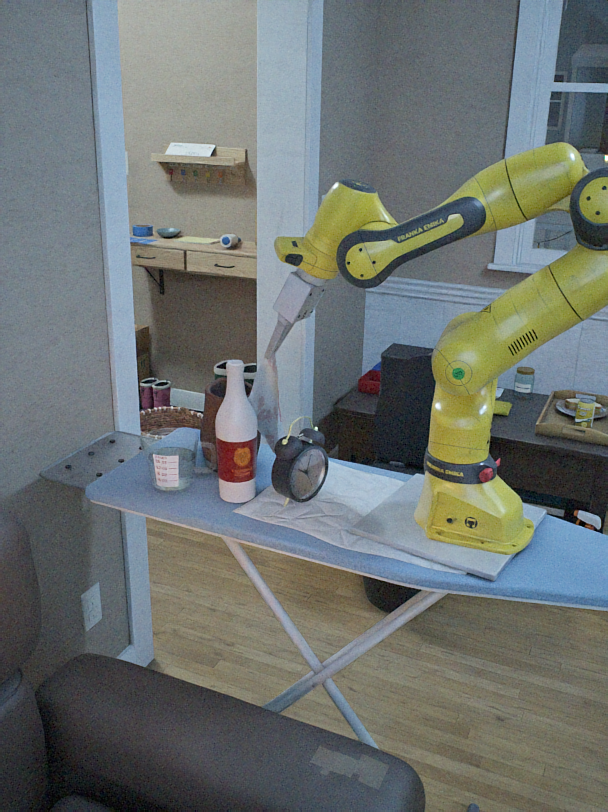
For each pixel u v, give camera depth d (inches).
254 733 54.50
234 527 59.57
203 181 155.51
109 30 71.70
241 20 142.67
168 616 106.18
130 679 59.28
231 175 152.65
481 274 139.76
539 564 55.82
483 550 56.23
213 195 156.31
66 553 80.01
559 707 91.60
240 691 93.13
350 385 150.00
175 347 171.81
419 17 130.26
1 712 51.20
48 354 72.73
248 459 61.77
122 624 91.67
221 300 163.28
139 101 156.32
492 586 53.47
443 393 57.39
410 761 83.72
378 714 90.09
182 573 115.78
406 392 109.09
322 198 123.28
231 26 143.78
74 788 60.15
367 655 99.64
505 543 56.43
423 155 137.24
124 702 57.04
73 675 59.79
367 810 49.31
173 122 154.76
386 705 91.46
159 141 157.36
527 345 52.29
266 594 69.45
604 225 47.18
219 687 93.68
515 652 100.69
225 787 51.80
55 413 74.97
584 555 57.07
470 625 105.73
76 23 68.74
